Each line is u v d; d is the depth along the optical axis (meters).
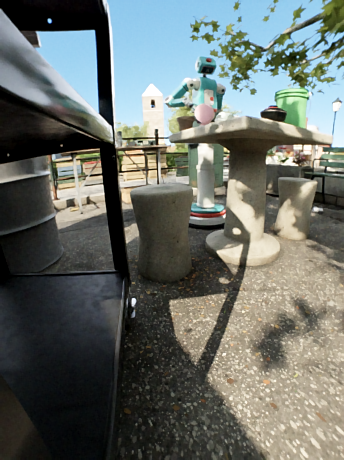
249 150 1.016
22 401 0.279
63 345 0.408
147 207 0.885
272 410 0.388
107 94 0.550
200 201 1.765
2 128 0.277
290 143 1.035
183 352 0.597
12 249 0.974
